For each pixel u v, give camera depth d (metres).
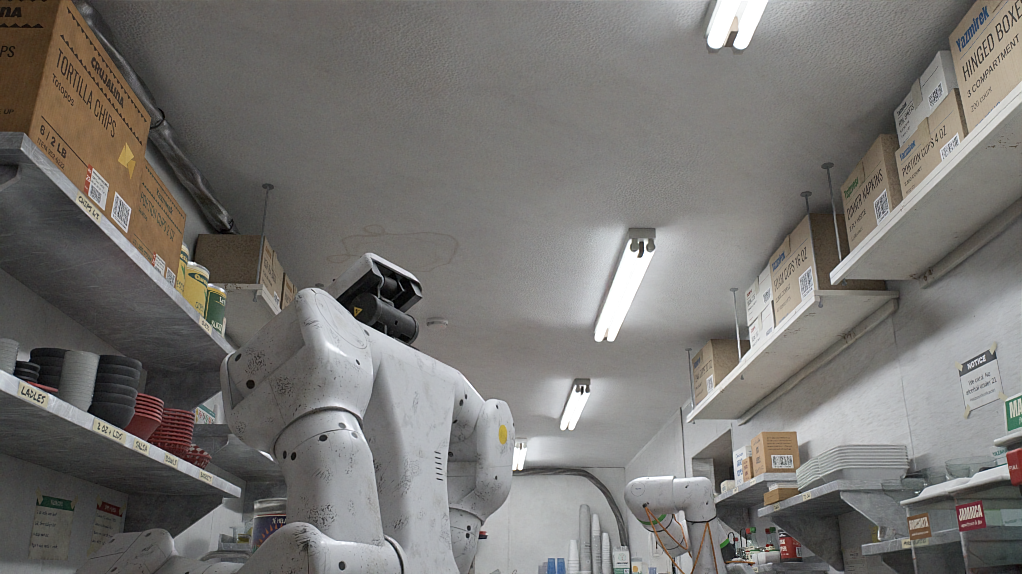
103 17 2.133
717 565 2.808
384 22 2.158
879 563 3.020
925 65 2.326
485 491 1.268
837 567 3.323
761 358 3.598
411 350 1.164
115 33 2.194
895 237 2.430
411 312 4.258
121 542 0.960
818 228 3.050
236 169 2.877
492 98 2.481
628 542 8.589
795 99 2.484
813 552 3.341
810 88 2.431
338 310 0.972
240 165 2.851
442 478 1.131
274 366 0.915
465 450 1.290
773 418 4.195
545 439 7.415
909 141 2.323
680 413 6.218
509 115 2.566
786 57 2.295
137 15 2.127
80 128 1.542
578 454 8.129
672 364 5.161
